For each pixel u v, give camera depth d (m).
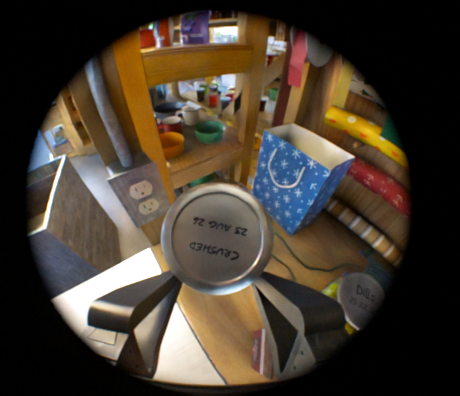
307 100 0.433
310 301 0.067
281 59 0.565
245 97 0.568
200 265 0.106
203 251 0.107
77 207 0.888
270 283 0.093
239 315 0.334
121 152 0.217
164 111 0.950
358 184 0.431
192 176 0.639
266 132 0.385
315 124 0.462
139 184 0.244
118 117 0.215
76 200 0.901
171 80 0.389
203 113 0.923
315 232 0.466
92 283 0.395
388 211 0.384
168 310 0.099
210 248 0.108
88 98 0.179
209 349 0.292
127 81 0.337
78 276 0.836
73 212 0.826
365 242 0.439
